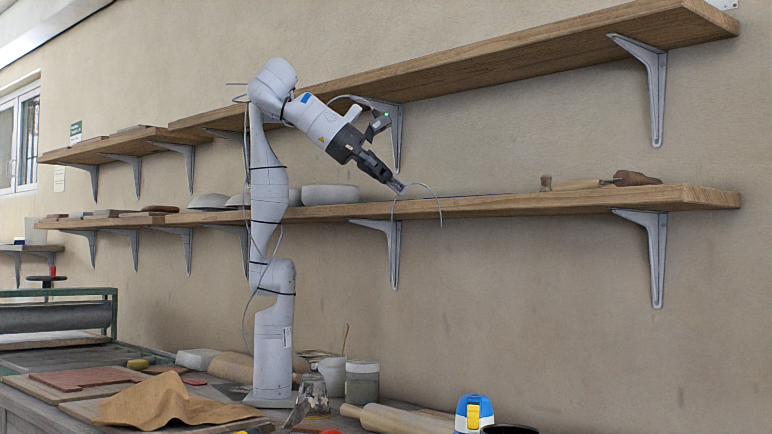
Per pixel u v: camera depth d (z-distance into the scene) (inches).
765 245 47.37
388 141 74.32
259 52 92.82
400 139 72.84
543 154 60.35
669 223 52.17
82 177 135.54
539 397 59.64
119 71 125.07
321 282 81.45
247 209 83.61
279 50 89.52
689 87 51.52
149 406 57.08
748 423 47.67
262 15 92.67
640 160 54.01
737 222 48.72
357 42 78.61
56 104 147.62
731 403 48.51
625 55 54.16
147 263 113.94
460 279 66.43
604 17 47.03
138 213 97.56
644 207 48.43
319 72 83.36
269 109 55.72
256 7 93.80
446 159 68.33
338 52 80.95
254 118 66.87
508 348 62.14
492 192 64.13
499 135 63.83
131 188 119.47
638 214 50.62
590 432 56.09
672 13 44.69
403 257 72.01
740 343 48.25
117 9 126.83
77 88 139.36
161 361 97.21
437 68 58.80
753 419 47.46
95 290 109.71
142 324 114.33
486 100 65.07
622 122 55.21
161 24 113.88
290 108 55.00
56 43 149.16
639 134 54.16
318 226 82.29
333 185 70.82
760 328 47.38
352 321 77.27
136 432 54.51
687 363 50.79
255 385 67.46
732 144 49.17
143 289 114.60
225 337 95.96
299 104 54.93
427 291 69.41
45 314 105.40
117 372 79.08
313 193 71.15
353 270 77.50
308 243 83.53
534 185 60.89
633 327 53.86
